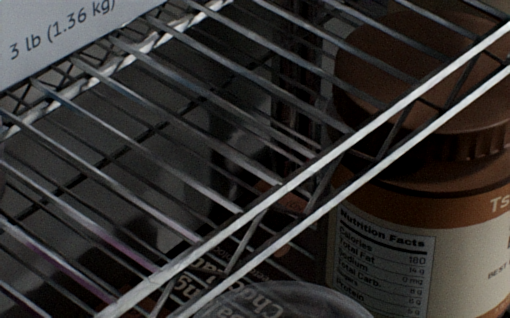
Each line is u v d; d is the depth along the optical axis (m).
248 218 0.594
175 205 1.524
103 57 1.328
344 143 0.627
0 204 1.314
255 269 1.353
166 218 0.590
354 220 0.905
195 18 0.700
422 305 0.925
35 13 0.641
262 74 1.535
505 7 0.981
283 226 1.396
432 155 0.857
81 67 0.665
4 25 0.631
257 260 0.615
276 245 0.622
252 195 1.428
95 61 1.322
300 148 0.624
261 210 0.598
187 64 1.429
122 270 1.505
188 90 1.449
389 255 0.905
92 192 1.407
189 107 1.145
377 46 0.905
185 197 1.531
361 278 0.929
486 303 0.942
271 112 1.451
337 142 0.627
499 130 0.855
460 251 0.898
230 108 0.643
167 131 1.454
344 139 0.628
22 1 0.632
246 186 1.072
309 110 0.644
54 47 0.661
